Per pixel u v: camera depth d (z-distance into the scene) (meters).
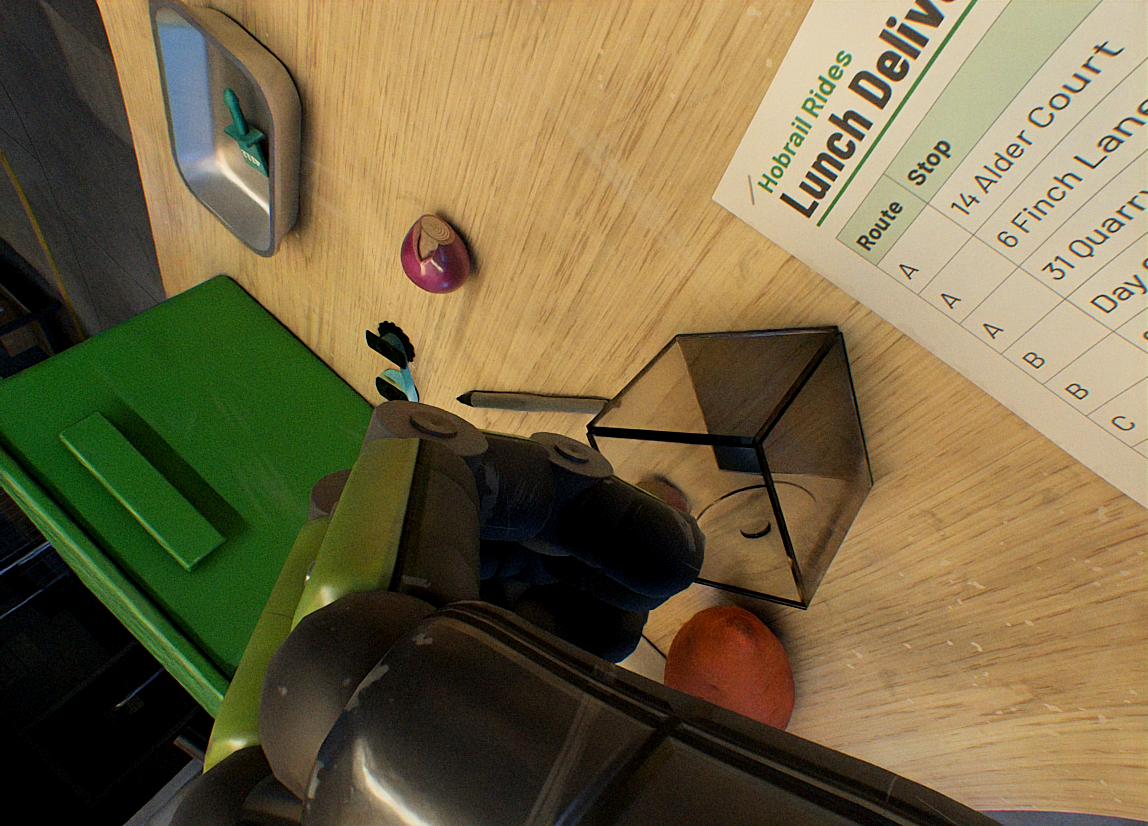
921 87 0.204
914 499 0.295
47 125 2.925
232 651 0.433
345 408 0.546
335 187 0.414
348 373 0.552
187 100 0.419
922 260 0.234
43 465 0.450
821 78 0.219
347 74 0.350
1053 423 0.239
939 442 0.272
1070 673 0.299
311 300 0.516
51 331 5.094
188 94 0.417
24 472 0.439
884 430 0.284
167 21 0.374
